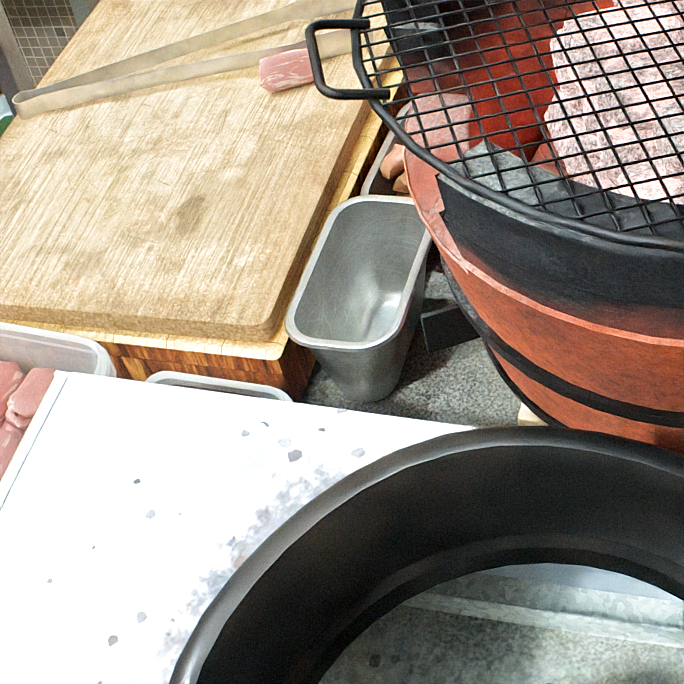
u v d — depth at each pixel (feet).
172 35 3.299
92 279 2.666
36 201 2.853
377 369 2.622
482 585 2.387
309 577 1.653
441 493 1.735
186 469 1.963
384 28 2.040
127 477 1.954
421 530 1.779
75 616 1.784
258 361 2.613
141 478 1.952
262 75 3.039
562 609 2.352
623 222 1.732
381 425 2.017
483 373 2.823
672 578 1.804
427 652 2.278
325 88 1.873
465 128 2.311
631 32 2.158
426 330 2.464
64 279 2.670
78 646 1.750
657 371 2.031
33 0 6.288
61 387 2.084
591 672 2.249
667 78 2.066
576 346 2.049
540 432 1.735
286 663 1.688
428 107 2.356
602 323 1.926
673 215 1.741
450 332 2.499
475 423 2.732
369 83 1.932
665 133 1.845
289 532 1.632
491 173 1.781
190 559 1.852
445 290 2.994
